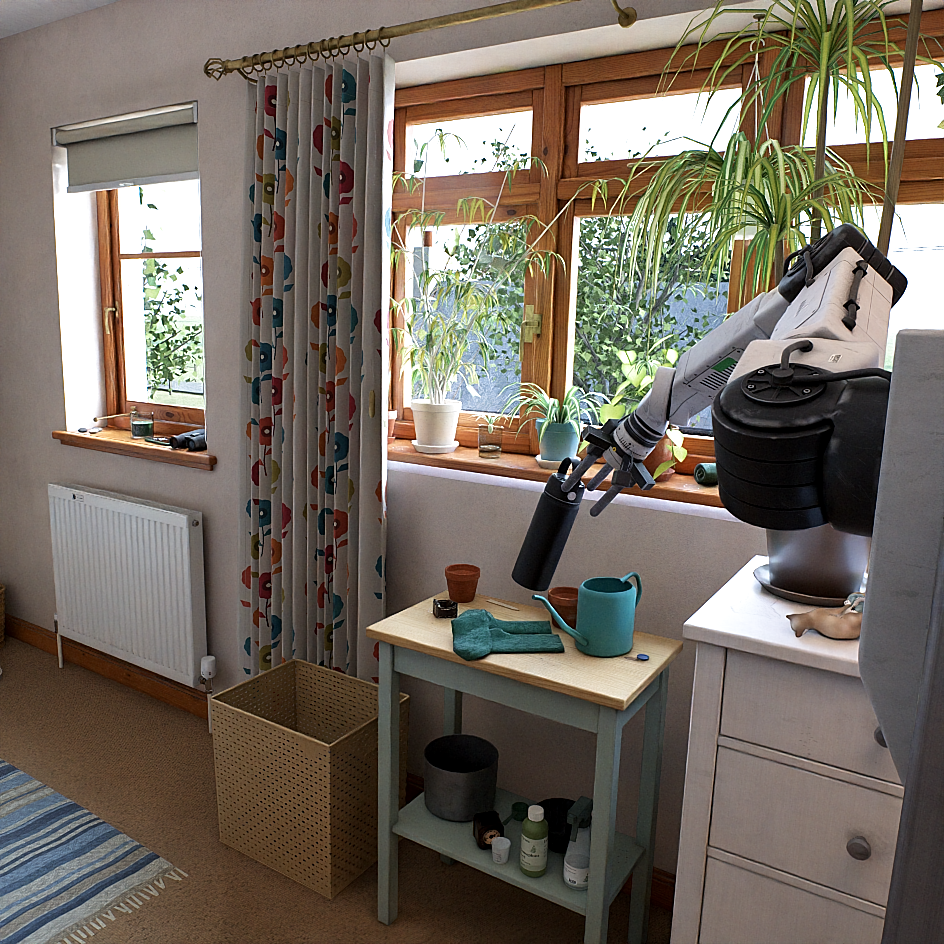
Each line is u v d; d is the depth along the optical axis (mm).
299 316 2218
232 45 2355
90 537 2927
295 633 2358
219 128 2429
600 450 1345
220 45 2381
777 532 1373
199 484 2705
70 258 3005
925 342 475
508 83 2109
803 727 1188
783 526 622
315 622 2356
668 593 1872
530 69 2071
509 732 2168
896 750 514
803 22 1326
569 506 1433
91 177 2853
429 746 1970
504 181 2024
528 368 2215
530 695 1598
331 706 2318
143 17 2541
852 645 1177
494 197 2177
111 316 3110
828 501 590
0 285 3191
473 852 1769
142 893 1973
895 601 503
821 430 576
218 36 2380
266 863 2094
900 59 1651
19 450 3282
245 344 2357
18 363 3197
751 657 1216
